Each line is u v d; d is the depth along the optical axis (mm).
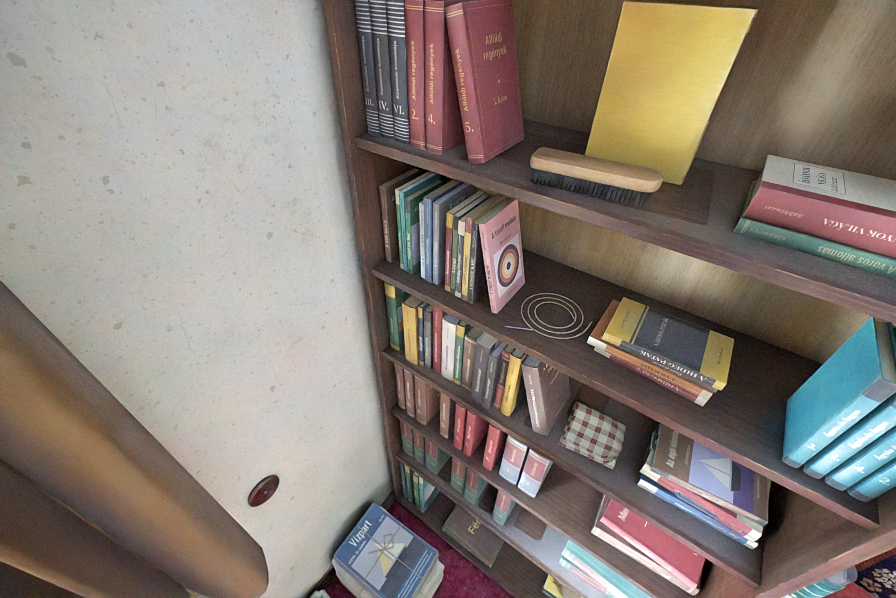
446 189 756
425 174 819
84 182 458
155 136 497
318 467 1133
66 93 417
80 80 422
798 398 605
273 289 745
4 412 281
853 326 644
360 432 1255
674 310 799
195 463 760
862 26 479
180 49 482
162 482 410
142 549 506
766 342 736
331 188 761
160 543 466
